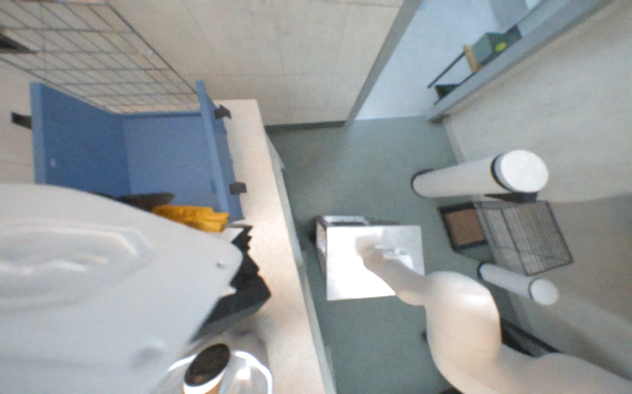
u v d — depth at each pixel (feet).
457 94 4.212
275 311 1.299
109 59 1.712
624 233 2.754
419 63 5.682
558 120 3.126
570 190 3.196
